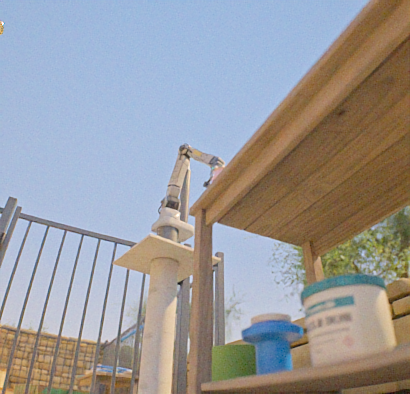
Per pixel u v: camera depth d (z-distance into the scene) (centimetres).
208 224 107.3
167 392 102.0
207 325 89.6
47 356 442.8
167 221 137.5
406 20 50.8
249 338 82.2
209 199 107.5
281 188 102.2
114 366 150.6
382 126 79.7
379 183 99.5
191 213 114.7
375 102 73.4
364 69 58.7
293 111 76.6
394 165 92.2
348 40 60.8
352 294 65.4
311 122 70.4
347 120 78.5
